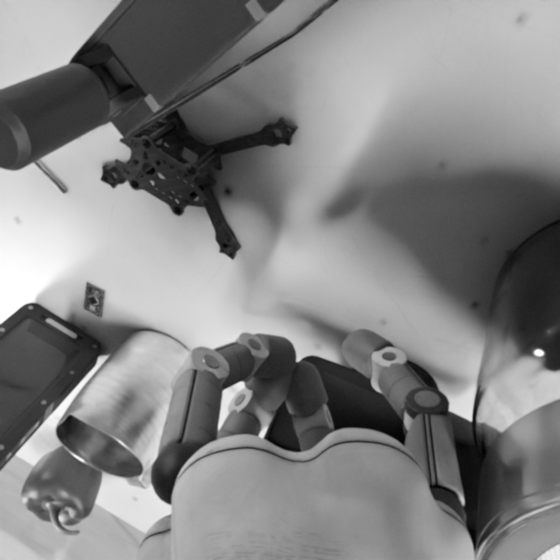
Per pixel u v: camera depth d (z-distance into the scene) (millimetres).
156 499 632
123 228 414
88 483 592
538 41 257
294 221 358
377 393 346
